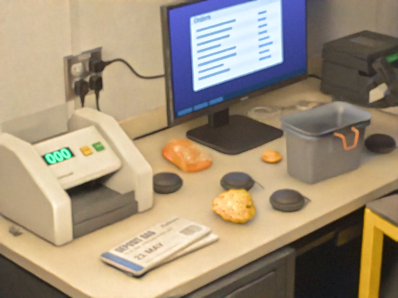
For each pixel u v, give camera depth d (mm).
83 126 2355
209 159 2514
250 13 2589
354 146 2411
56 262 2104
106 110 2643
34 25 2408
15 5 2355
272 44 2672
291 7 2691
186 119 2518
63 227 2149
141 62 2679
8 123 2438
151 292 1996
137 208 2287
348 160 2482
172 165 2541
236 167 2529
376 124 2782
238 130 2715
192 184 2441
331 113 2530
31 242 2182
